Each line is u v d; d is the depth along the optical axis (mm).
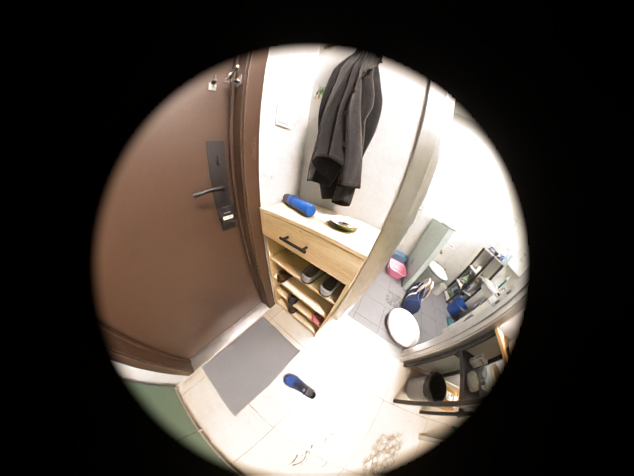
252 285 845
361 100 171
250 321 908
